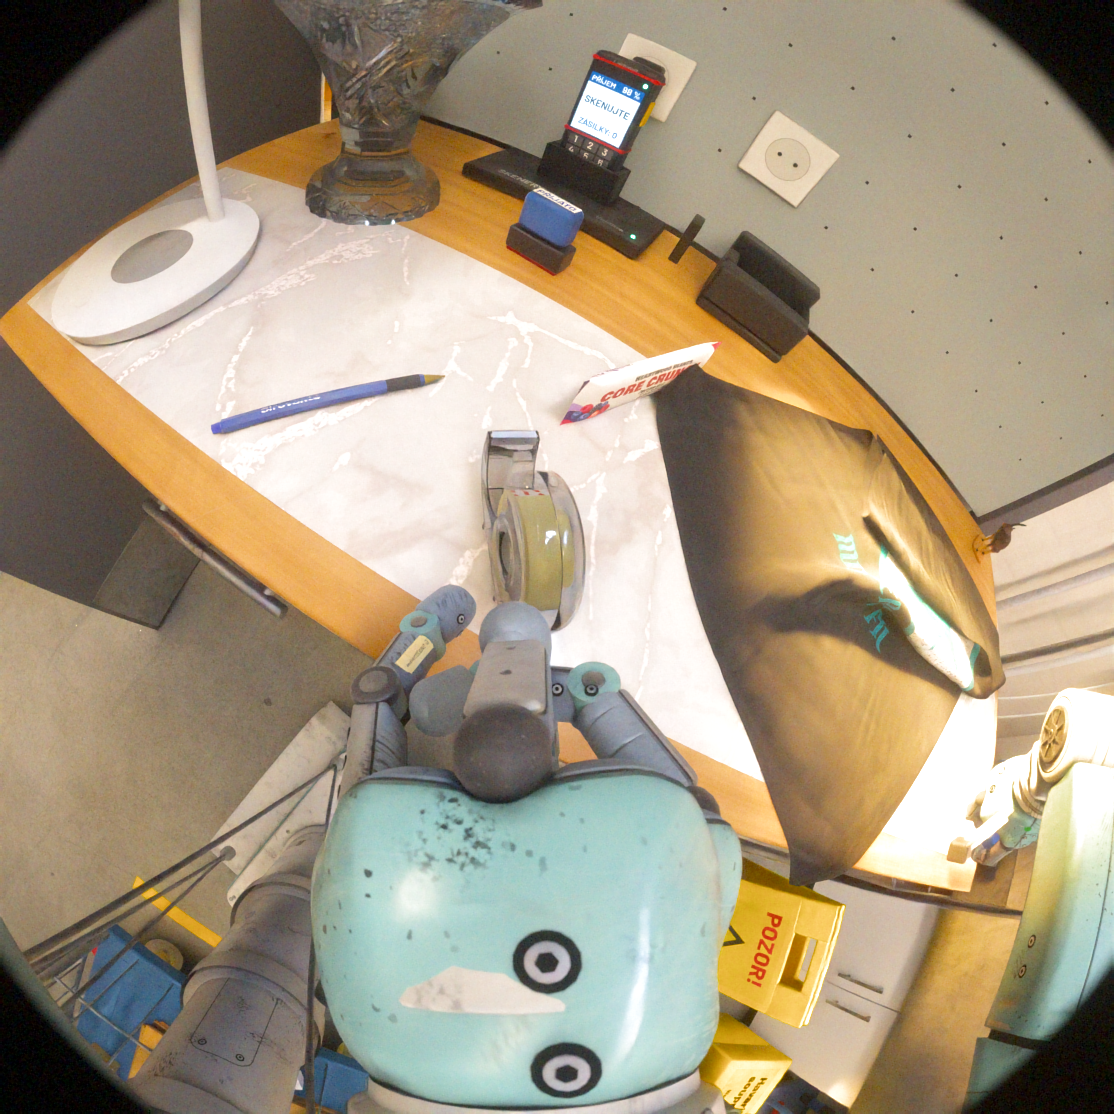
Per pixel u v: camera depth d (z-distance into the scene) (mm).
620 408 289
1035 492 409
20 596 637
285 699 884
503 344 276
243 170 264
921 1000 477
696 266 413
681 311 363
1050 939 68
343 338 238
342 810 52
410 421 234
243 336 215
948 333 351
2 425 248
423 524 218
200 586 884
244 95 289
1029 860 592
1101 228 127
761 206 362
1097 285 172
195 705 794
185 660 816
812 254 379
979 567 461
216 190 193
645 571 253
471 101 359
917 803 276
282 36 247
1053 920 74
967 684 332
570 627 226
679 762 87
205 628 860
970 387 381
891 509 374
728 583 265
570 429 269
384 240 278
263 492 194
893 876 245
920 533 378
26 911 340
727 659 250
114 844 577
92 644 717
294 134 305
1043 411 326
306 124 428
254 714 845
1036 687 774
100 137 162
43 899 393
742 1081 542
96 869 524
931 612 348
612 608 238
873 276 358
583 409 255
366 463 218
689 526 272
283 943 279
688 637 248
